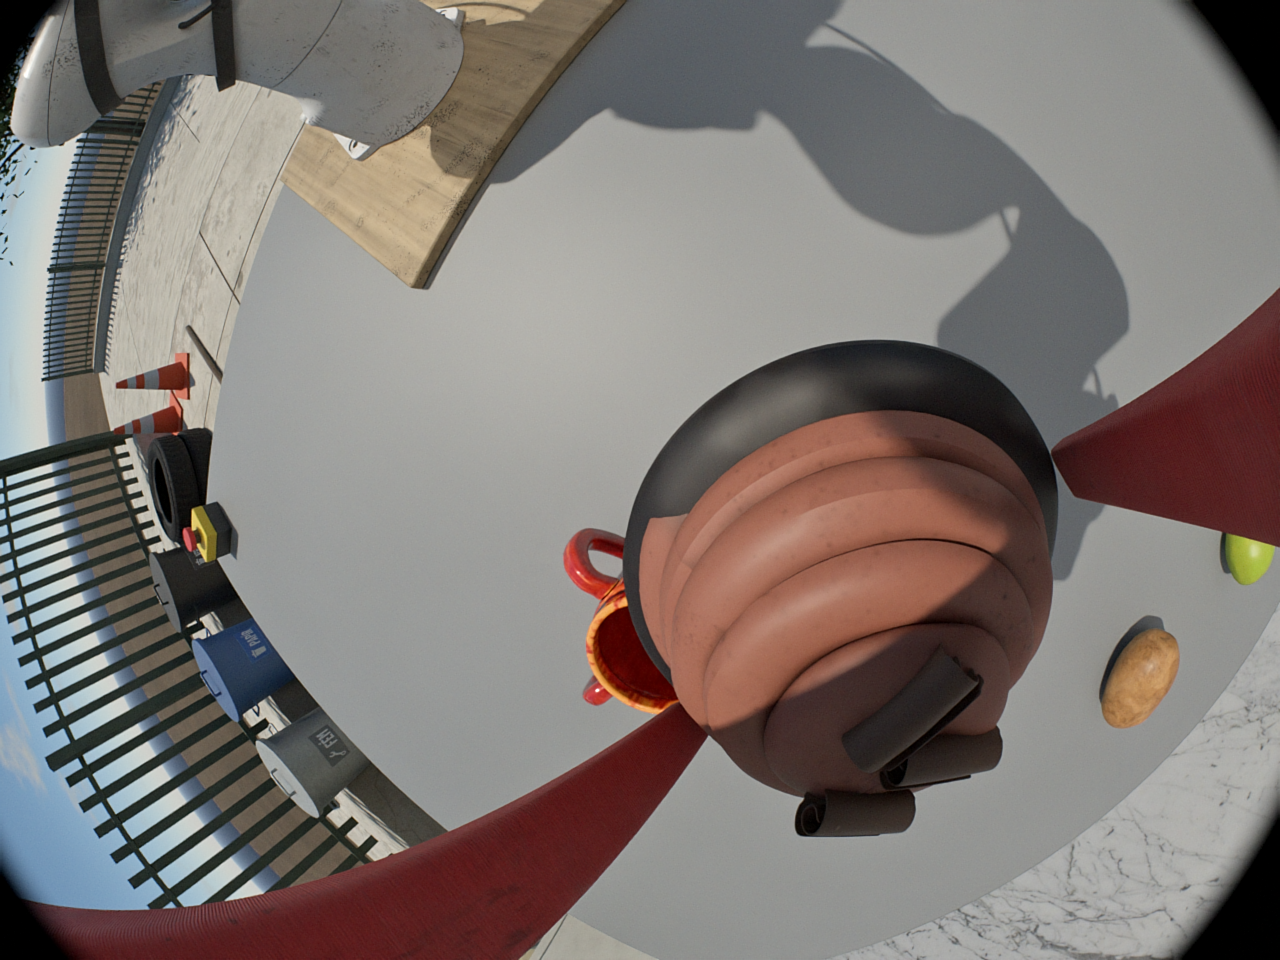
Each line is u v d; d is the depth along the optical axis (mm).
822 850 358
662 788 54
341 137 344
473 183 322
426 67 274
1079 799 244
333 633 532
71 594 1130
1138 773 208
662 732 62
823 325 277
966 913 295
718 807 384
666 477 56
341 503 463
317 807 1237
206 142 2250
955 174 218
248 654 1438
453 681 461
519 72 284
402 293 379
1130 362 192
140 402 3892
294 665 612
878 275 257
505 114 296
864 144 236
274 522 533
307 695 1850
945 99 202
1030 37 145
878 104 223
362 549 466
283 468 498
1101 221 177
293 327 444
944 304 245
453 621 437
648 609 63
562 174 310
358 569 476
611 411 337
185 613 1414
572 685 404
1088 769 239
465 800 524
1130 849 150
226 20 110
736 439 50
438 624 447
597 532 312
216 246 1628
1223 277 118
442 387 383
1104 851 186
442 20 265
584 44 273
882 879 342
